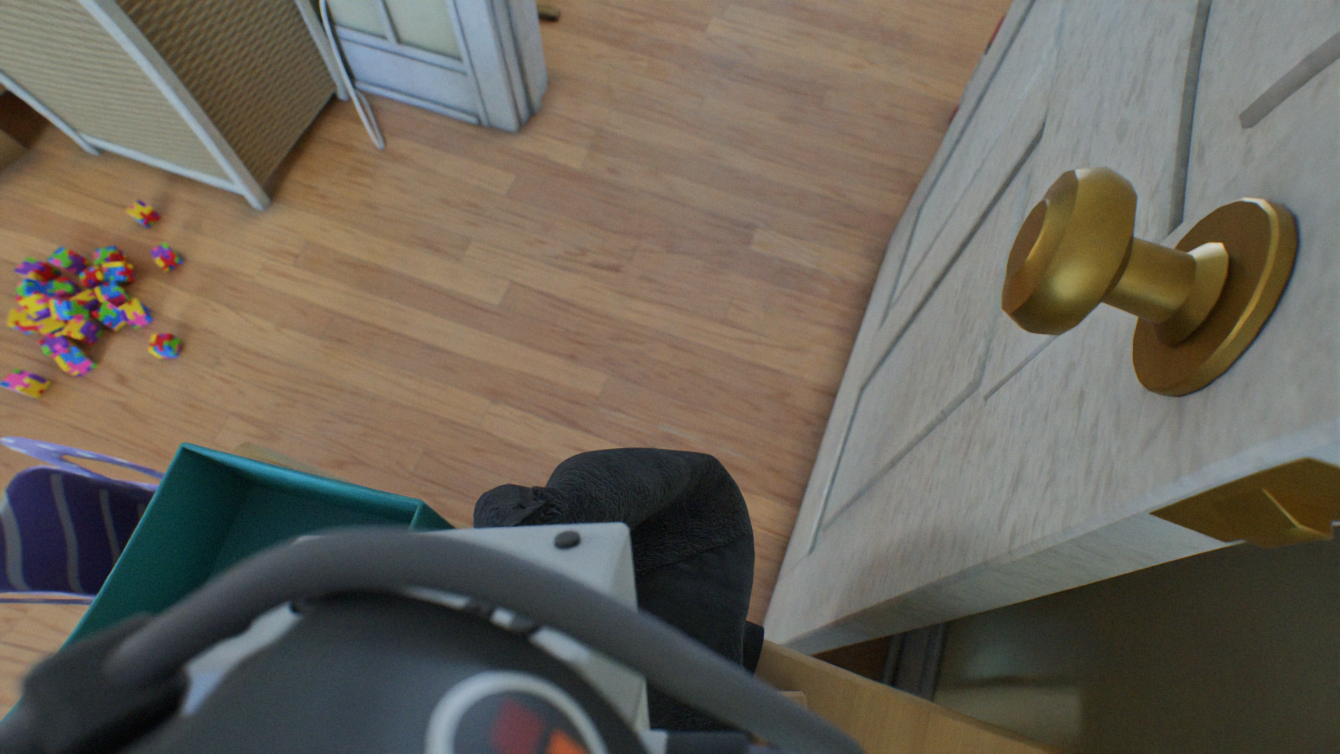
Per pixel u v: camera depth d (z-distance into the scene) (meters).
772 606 1.000
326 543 0.084
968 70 1.545
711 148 1.431
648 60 1.527
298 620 0.080
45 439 1.134
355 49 1.378
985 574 0.316
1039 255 0.203
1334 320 0.161
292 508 0.342
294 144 1.402
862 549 0.560
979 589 0.339
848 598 0.546
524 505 0.228
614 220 1.350
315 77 1.351
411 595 0.087
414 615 0.083
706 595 0.304
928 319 0.666
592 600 0.089
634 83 1.498
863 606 0.491
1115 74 0.376
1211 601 0.468
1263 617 0.425
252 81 1.209
